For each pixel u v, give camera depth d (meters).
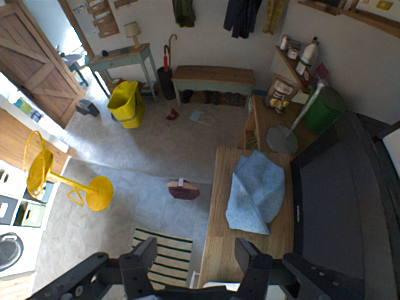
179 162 1.419
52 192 1.247
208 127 1.604
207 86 1.439
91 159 1.524
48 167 0.629
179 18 0.965
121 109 1.346
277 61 1.157
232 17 0.877
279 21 0.873
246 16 0.846
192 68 1.477
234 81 1.301
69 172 1.456
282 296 0.199
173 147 1.510
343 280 0.098
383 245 0.067
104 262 0.059
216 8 0.913
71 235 1.065
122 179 1.369
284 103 0.496
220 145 1.478
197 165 1.389
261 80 1.561
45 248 0.953
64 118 1.842
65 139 1.762
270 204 0.324
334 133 0.194
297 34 0.708
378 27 0.149
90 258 0.057
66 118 1.888
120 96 1.608
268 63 1.326
